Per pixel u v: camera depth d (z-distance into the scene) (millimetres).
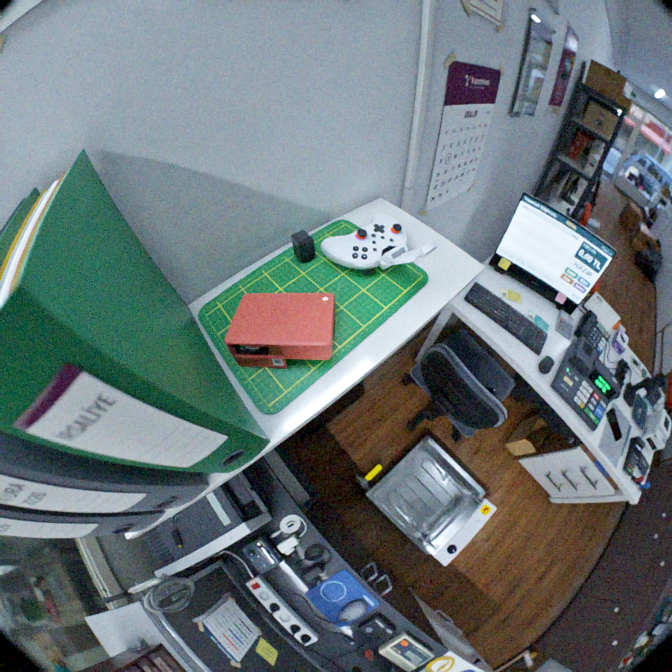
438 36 303
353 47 267
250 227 419
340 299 420
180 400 133
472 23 294
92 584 686
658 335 1572
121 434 104
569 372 822
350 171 471
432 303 413
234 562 599
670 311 1454
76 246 91
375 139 445
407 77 362
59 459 92
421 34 286
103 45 93
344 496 1304
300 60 250
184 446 159
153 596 247
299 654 383
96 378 79
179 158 260
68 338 62
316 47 243
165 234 320
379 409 1576
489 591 867
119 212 236
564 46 470
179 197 298
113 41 97
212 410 178
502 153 845
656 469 790
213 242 389
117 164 207
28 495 62
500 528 1095
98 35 79
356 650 408
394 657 363
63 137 134
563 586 723
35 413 56
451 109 490
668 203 2071
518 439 1246
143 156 225
